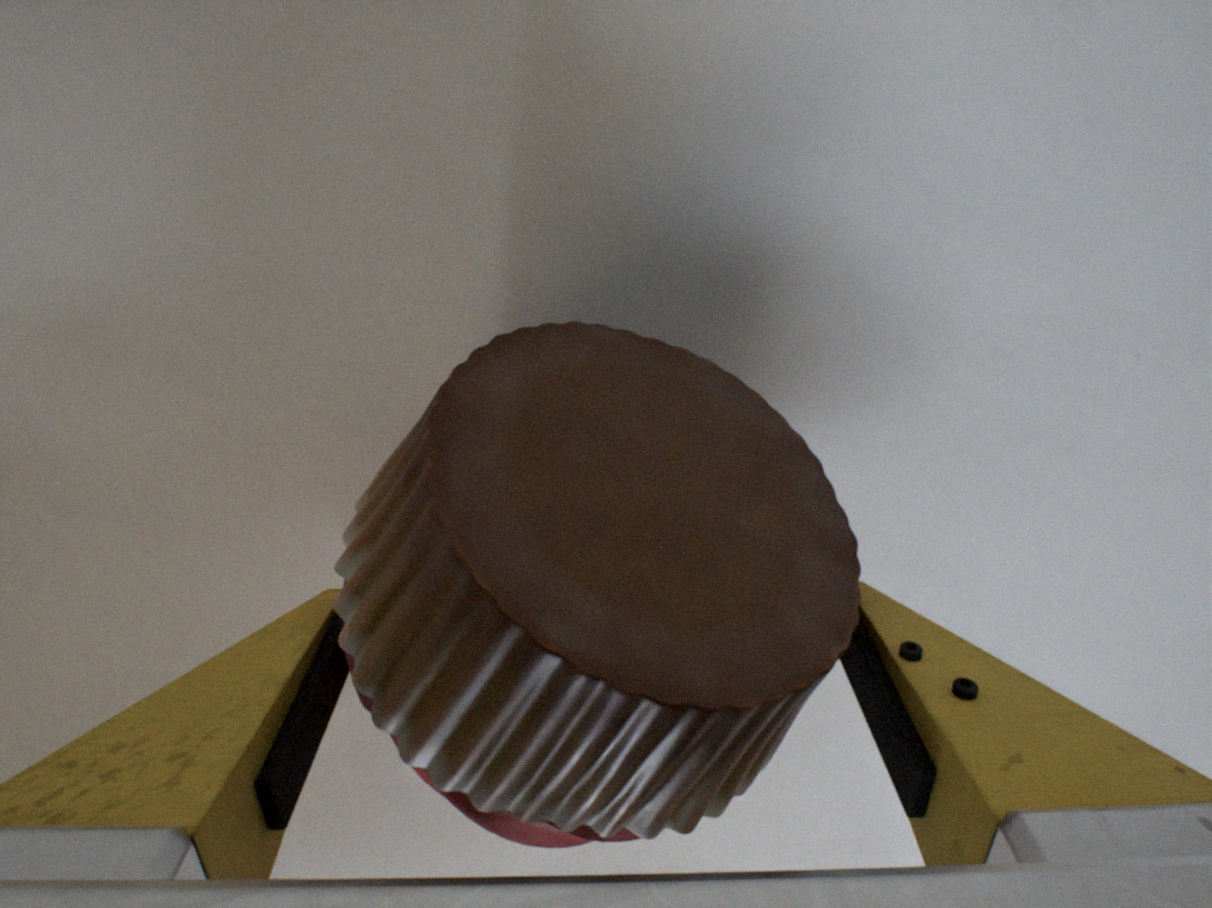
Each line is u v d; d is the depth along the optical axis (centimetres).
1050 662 16.2
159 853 5.9
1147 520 15.4
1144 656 16.5
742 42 11.5
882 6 11.6
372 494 9.2
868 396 13.6
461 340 12.2
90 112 10.5
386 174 11.3
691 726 7.2
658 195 12.0
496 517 7.5
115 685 13.2
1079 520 15.1
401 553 7.9
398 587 8.0
